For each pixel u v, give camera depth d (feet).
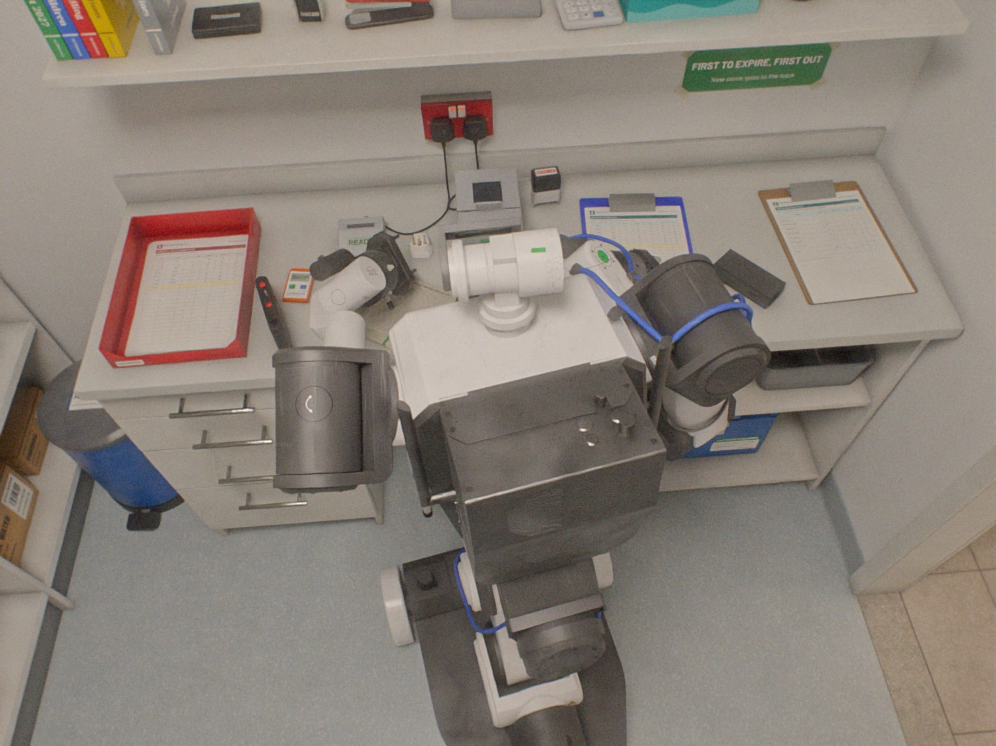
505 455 2.361
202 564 6.973
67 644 6.591
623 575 6.855
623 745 5.580
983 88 4.620
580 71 5.038
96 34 3.900
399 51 4.007
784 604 6.687
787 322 4.896
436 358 2.631
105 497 7.363
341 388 2.587
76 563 6.997
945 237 5.094
